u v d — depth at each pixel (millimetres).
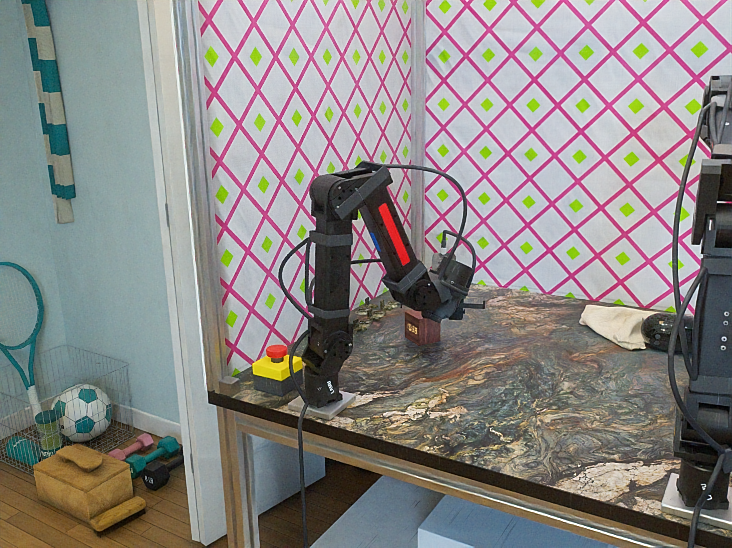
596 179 1734
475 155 1879
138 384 2746
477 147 1870
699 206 918
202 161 1216
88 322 2821
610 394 1299
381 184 1184
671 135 1624
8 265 2663
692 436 944
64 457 2312
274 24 1378
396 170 1883
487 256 1935
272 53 1385
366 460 1202
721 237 922
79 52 2452
